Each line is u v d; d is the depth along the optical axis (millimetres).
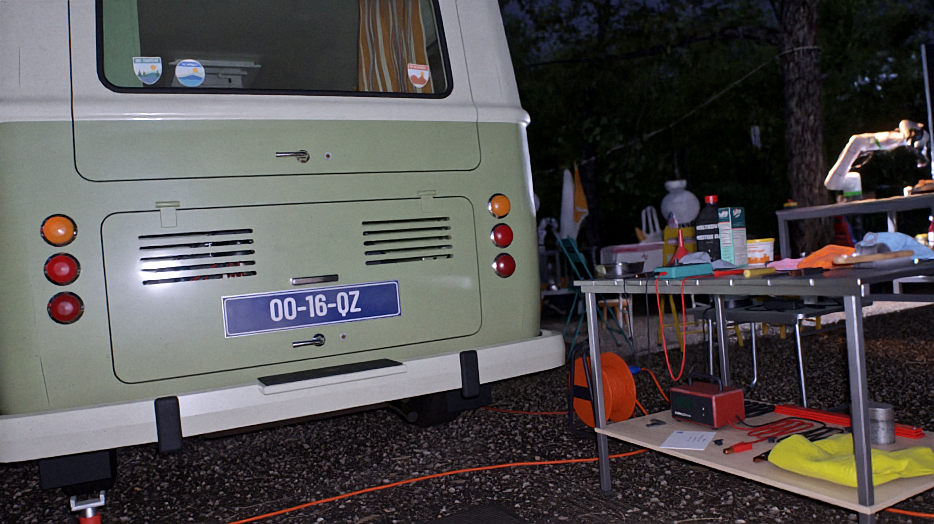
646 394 3356
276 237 1982
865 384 1292
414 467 2517
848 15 14965
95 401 1788
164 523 2126
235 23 3077
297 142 2024
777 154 14716
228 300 1913
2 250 1710
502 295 2327
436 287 2208
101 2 1848
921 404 2703
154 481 2587
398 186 2160
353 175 2094
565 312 7465
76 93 1792
